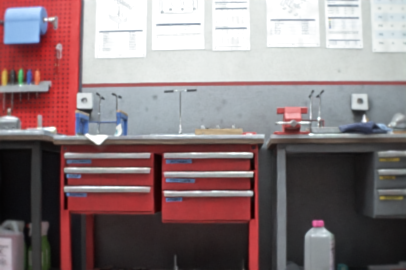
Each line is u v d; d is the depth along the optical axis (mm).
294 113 2999
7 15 3582
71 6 3726
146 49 3713
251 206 3049
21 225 3549
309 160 3608
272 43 3668
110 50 3723
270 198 3606
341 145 3049
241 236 3600
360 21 3646
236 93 3662
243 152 3098
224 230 3608
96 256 3641
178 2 3720
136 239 3635
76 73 3693
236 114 3653
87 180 3107
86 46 3737
